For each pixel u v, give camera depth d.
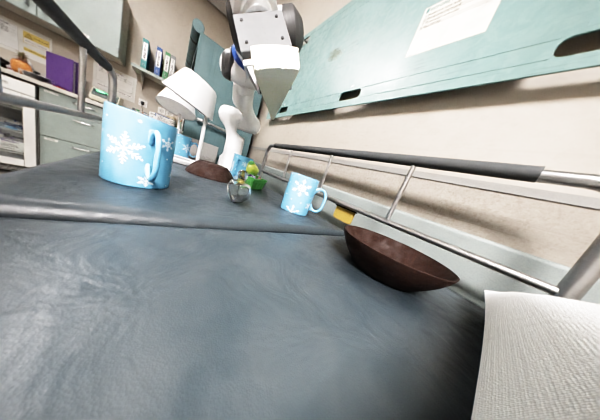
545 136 0.359
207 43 1.148
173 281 0.126
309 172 0.935
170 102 0.914
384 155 0.513
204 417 0.068
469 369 0.142
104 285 0.105
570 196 0.326
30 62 1.668
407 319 0.181
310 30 1.107
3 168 1.490
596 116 0.318
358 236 0.354
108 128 0.248
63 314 0.085
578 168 0.326
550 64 0.341
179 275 0.133
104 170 0.263
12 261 0.101
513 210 0.378
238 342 0.100
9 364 0.064
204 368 0.083
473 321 0.228
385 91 0.608
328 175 0.823
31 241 0.118
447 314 0.222
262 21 0.284
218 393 0.076
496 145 0.411
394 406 0.095
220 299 0.125
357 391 0.096
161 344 0.086
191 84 0.614
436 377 0.123
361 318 0.157
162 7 2.001
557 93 0.354
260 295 0.142
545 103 0.364
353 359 0.115
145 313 0.098
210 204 0.325
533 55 0.360
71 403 0.061
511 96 0.403
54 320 0.081
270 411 0.076
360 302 0.181
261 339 0.106
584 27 0.318
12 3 1.364
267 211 0.422
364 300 0.188
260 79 0.250
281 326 0.120
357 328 0.143
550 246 0.337
